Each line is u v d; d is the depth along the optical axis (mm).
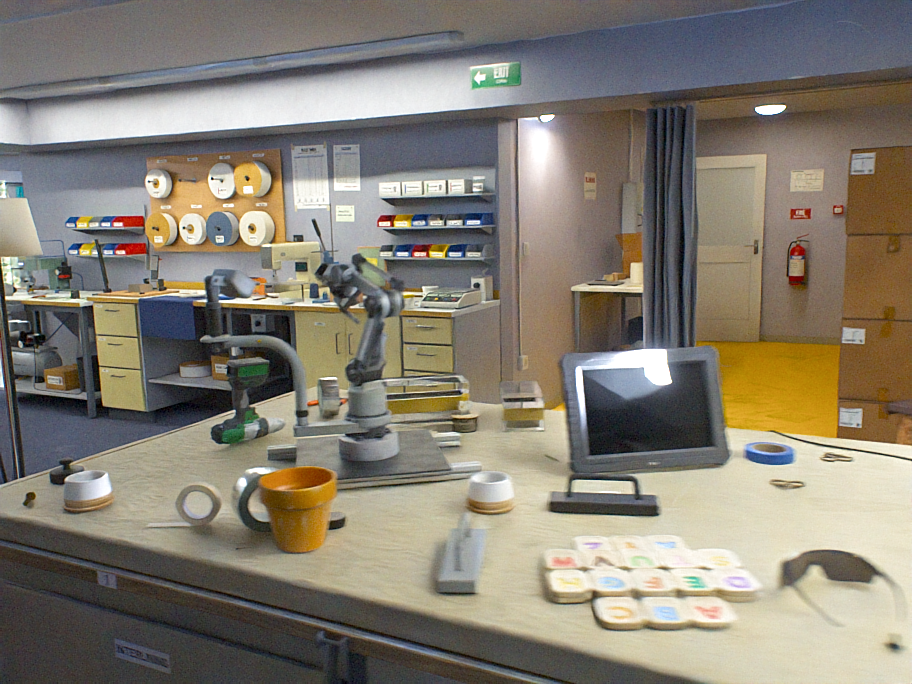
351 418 1921
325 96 4902
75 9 3507
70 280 6843
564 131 5858
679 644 1159
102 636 1666
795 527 1568
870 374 4186
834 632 1186
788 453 1946
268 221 5662
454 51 4470
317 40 4205
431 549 1499
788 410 5745
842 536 1523
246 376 2180
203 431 2365
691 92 4063
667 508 1675
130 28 3888
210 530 1618
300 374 1879
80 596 1708
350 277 1962
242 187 5643
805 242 8304
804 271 8246
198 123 5393
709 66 3879
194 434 2334
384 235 5353
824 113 8053
